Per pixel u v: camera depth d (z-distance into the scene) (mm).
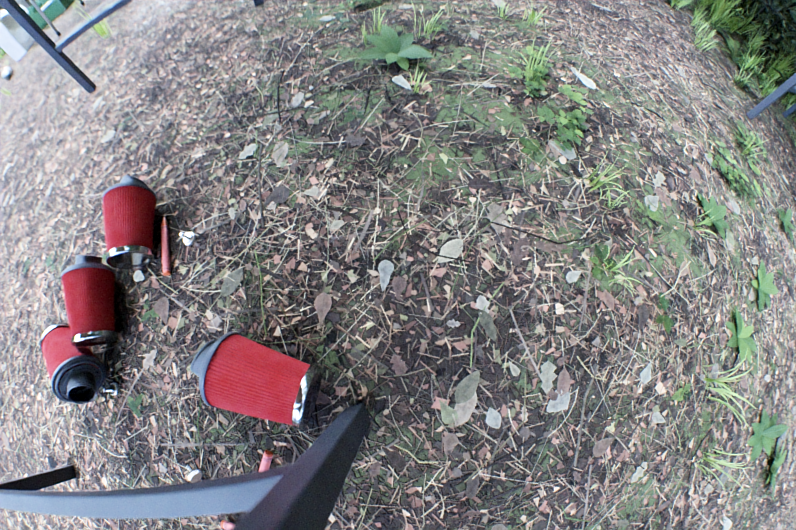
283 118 415
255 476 144
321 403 314
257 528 76
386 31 435
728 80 538
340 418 258
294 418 247
